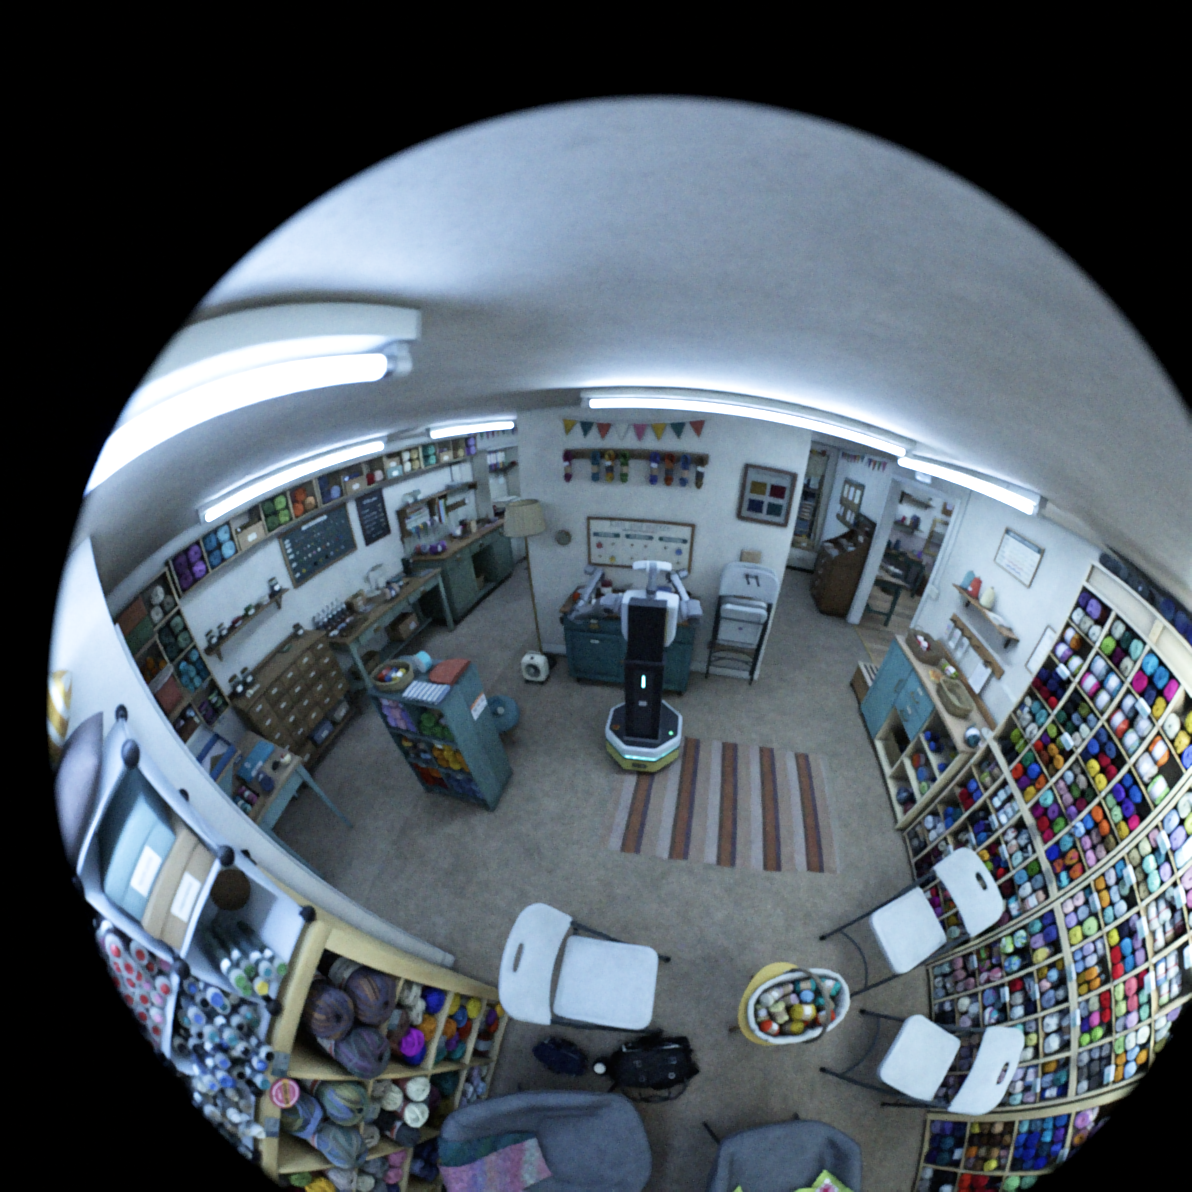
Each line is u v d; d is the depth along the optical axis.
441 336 0.307
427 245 0.076
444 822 2.143
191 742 0.942
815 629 4.355
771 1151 0.623
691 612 2.016
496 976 1.484
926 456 1.485
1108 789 0.644
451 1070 0.788
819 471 5.201
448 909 1.718
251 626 1.638
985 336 0.122
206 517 0.617
